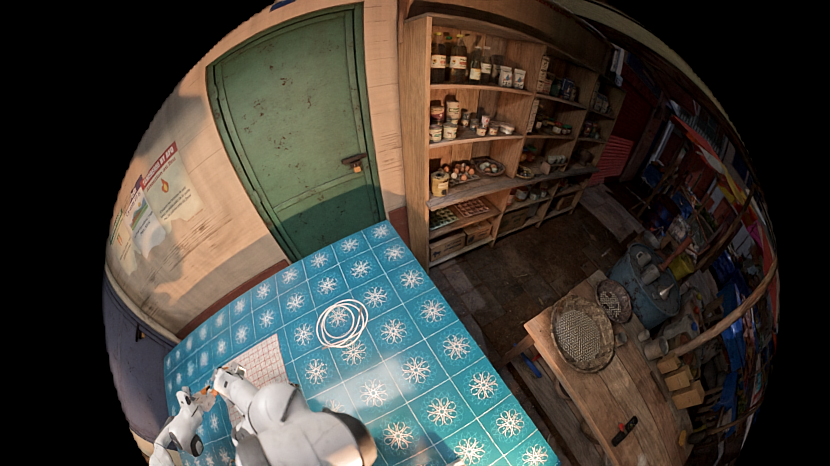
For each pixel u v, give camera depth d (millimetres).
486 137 1045
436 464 559
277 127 695
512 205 1803
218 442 453
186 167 419
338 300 830
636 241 1390
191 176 480
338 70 617
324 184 1142
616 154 2630
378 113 912
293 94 600
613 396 731
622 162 2970
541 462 554
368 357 726
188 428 257
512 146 1268
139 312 461
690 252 1407
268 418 227
